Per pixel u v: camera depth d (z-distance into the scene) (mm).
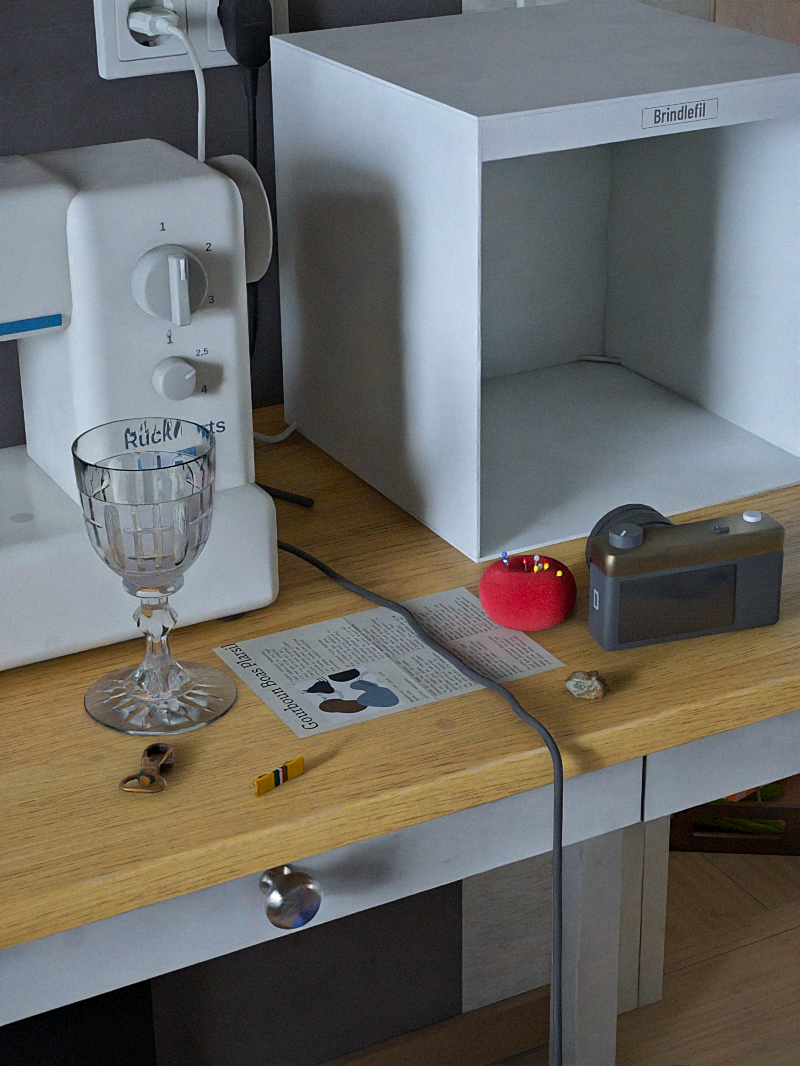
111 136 1539
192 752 1165
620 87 1335
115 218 1192
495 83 1350
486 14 1570
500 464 1537
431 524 1435
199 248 1223
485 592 1287
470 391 1345
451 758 1156
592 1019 1975
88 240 1190
